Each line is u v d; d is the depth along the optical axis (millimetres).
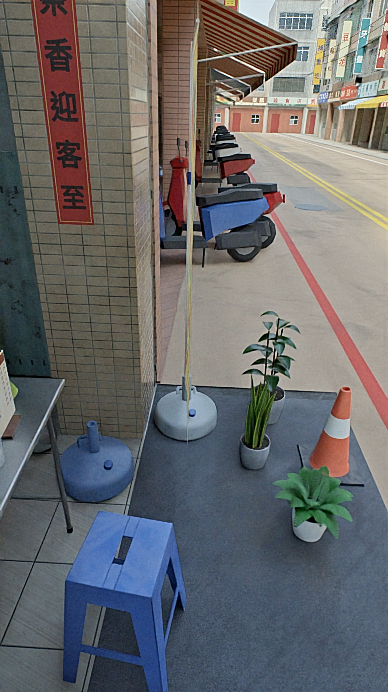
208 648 1409
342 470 2087
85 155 1659
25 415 1302
